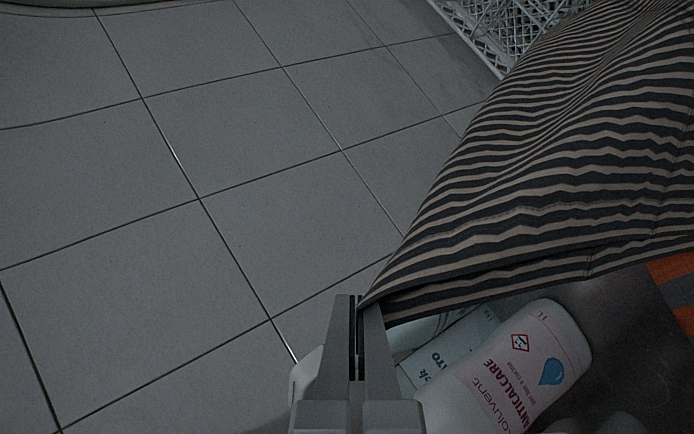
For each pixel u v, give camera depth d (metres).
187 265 0.551
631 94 0.201
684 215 0.240
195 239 0.570
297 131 0.714
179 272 0.543
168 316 0.514
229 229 0.592
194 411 0.475
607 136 0.191
